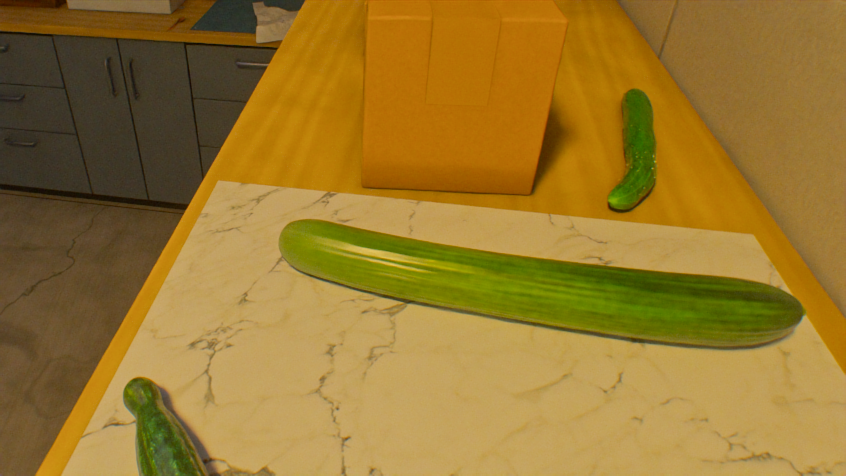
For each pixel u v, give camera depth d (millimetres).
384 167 520
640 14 837
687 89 670
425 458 324
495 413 346
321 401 355
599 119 625
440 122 489
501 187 517
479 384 362
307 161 572
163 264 458
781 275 434
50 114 2510
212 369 375
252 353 385
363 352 383
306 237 422
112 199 2795
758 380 360
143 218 2695
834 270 421
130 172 2591
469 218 493
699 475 313
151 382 346
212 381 368
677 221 486
